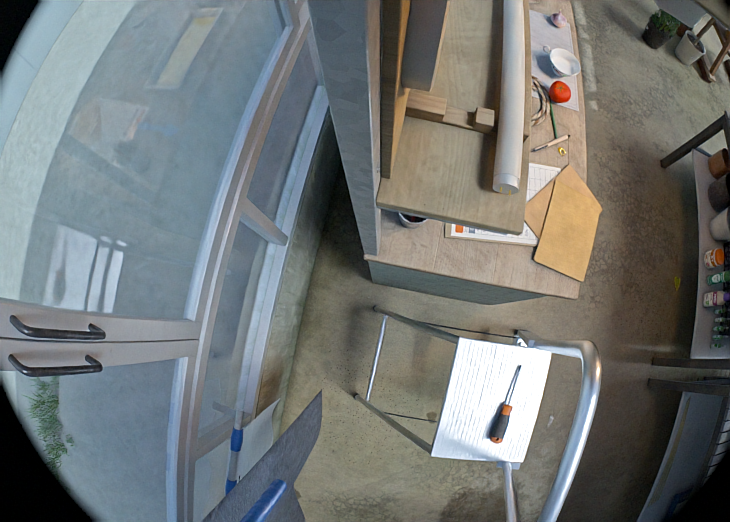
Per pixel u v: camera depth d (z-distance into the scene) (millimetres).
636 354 1554
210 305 694
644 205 1744
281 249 1187
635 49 2030
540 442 1466
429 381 1550
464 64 488
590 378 342
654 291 1630
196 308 641
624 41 2041
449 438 787
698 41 1850
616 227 1714
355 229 1706
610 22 2083
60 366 248
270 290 1156
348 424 1501
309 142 1273
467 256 820
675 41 2103
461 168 451
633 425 1456
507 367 828
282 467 598
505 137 421
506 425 765
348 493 1414
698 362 1149
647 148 1830
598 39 2026
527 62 493
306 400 1525
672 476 1074
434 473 1441
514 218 437
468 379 821
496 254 821
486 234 827
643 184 1774
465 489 1416
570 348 451
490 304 1503
